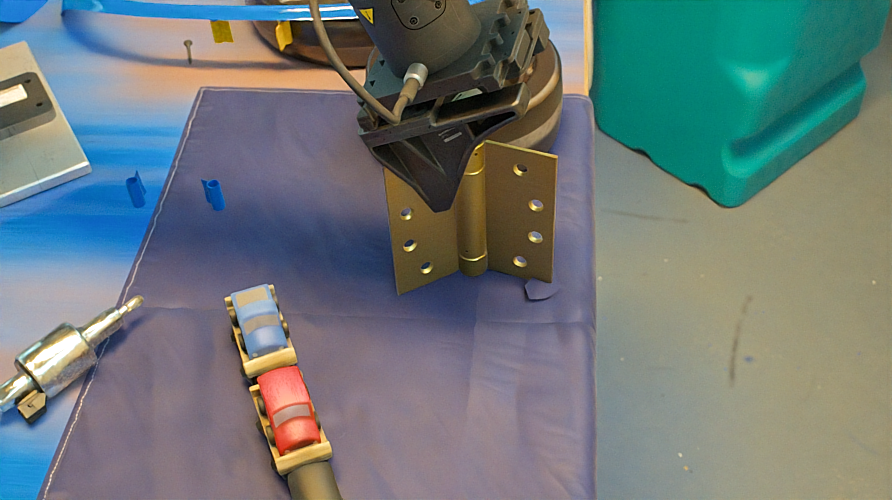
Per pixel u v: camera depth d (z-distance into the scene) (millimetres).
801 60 1665
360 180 778
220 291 704
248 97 860
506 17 560
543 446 601
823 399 1524
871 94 2037
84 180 796
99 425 629
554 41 897
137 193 717
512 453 600
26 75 865
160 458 609
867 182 1855
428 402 629
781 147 1812
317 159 798
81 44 933
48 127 828
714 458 1462
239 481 596
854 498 1403
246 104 853
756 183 1812
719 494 1421
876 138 1940
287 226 746
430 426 617
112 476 602
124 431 625
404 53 545
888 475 1426
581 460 591
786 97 1702
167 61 906
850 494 1408
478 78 534
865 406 1510
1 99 842
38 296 710
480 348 656
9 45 939
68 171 789
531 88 738
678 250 1757
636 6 1732
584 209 741
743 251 1748
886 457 1447
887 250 1732
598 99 1949
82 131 840
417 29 534
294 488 541
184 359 663
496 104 543
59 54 924
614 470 1457
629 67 1825
